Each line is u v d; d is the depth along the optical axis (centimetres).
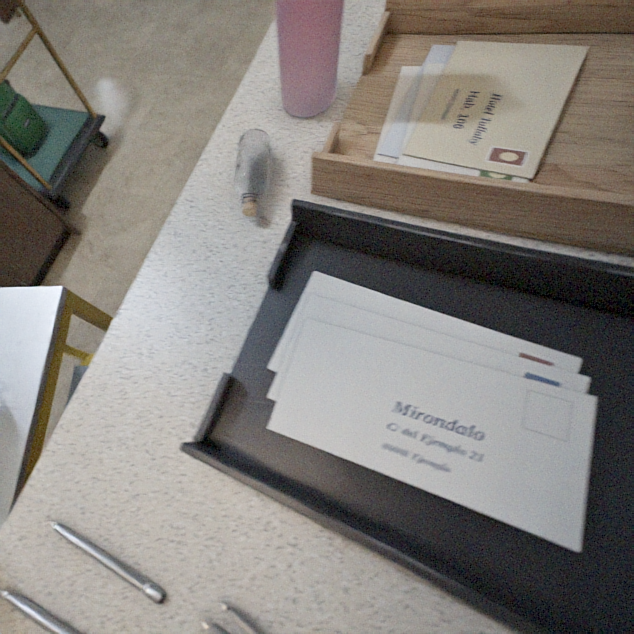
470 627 23.4
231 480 30.0
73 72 210.5
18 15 246.0
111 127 185.7
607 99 32.3
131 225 159.6
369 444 27.2
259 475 26.6
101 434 34.2
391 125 36.8
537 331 27.5
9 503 52.5
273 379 31.3
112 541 30.7
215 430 31.1
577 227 27.7
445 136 34.2
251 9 189.0
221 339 34.5
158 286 38.3
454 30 38.5
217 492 29.9
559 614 22.2
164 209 158.0
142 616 28.2
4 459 55.2
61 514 32.6
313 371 30.1
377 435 27.3
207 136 166.4
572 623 21.9
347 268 33.0
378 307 30.9
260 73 45.2
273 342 32.5
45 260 159.3
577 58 33.4
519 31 36.6
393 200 33.1
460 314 29.3
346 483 27.3
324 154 32.0
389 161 35.5
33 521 33.0
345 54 42.7
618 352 25.8
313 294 32.8
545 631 18.8
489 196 28.3
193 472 31.0
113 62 204.0
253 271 36.0
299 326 31.9
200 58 186.3
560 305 27.7
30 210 138.7
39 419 58.3
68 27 227.7
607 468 23.9
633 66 32.7
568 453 24.1
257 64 45.9
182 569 28.6
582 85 33.3
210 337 34.8
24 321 63.4
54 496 33.3
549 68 33.8
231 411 31.3
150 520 30.5
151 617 28.0
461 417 26.3
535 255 24.8
